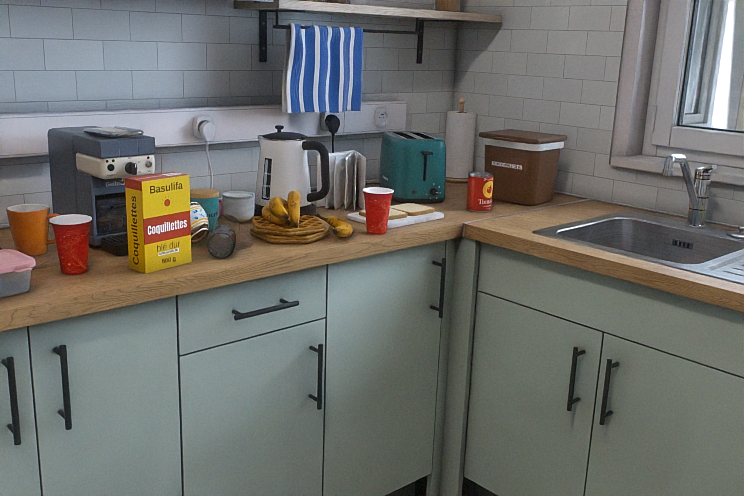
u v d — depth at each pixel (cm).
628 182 243.5
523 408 211.7
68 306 143.7
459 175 275.8
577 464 201.1
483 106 281.6
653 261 180.8
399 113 267.9
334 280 190.7
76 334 149.1
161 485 169.7
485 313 216.8
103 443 158.0
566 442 202.6
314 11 220.8
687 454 177.7
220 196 233.2
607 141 246.8
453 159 274.9
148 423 164.1
